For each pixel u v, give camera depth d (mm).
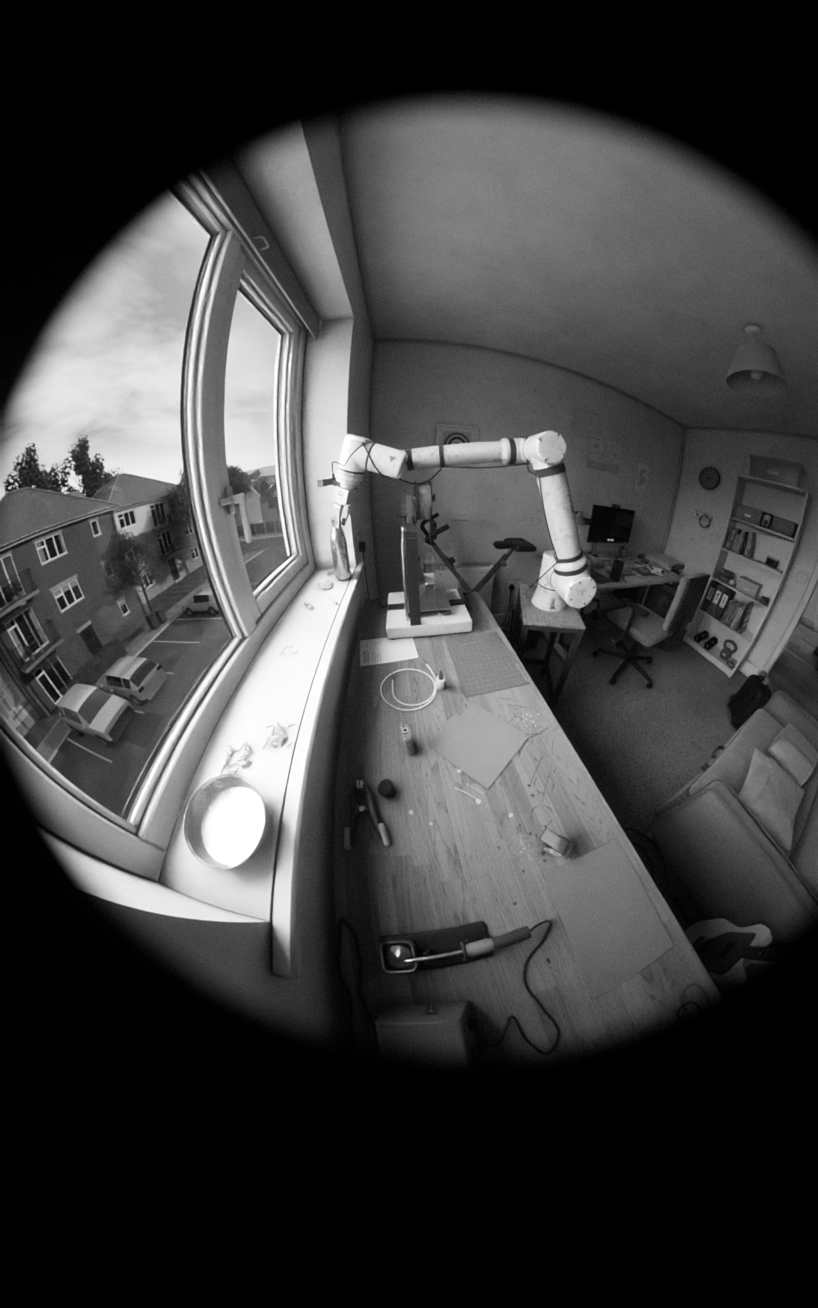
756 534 1376
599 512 1799
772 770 371
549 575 1159
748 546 1362
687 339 632
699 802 465
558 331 979
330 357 677
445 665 820
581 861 268
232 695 401
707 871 284
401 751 518
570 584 985
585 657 1972
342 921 149
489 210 245
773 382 382
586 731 1304
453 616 997
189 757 205
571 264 443
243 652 455
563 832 333
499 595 2244
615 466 1958
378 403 1355
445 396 1437
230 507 424
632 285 451
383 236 335
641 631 1487
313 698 430
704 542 2011
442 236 366
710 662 1744
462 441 1595
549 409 1621
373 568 1728
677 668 1740
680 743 1082
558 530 911
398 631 913
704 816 419
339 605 784
